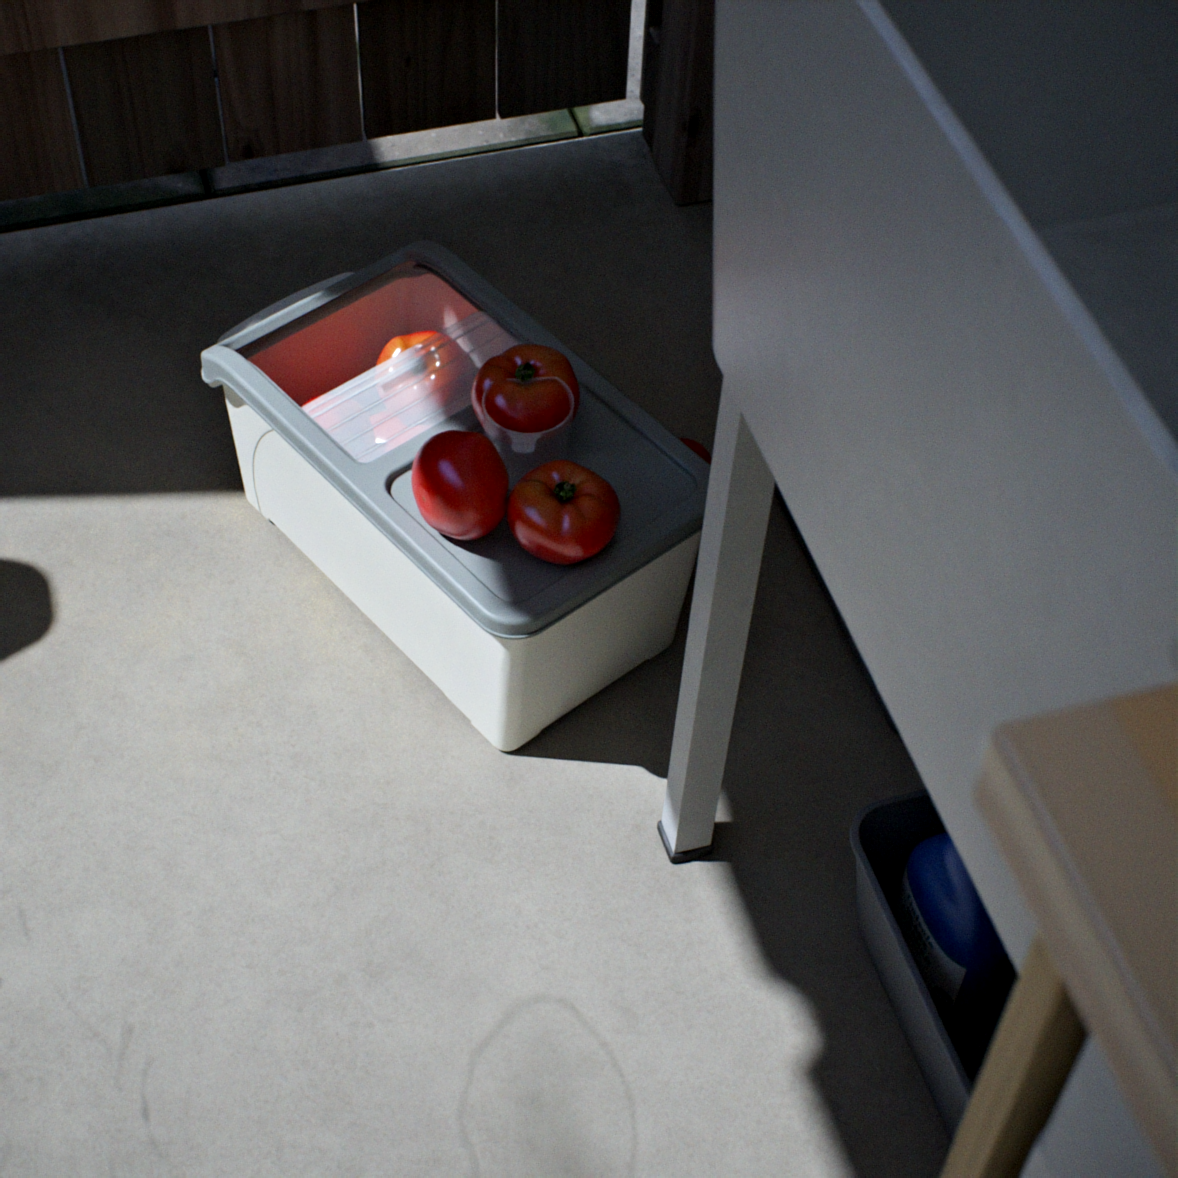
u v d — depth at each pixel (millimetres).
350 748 1647
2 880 1560
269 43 1954
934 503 868
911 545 910
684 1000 1508
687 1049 1483
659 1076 1469
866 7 808
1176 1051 474
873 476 938
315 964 1520
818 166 907
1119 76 1133
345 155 2134
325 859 1579
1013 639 817
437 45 2011
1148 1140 492
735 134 1017
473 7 1990
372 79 2019
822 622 1744
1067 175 1175
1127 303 1163
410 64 2019
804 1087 1466
